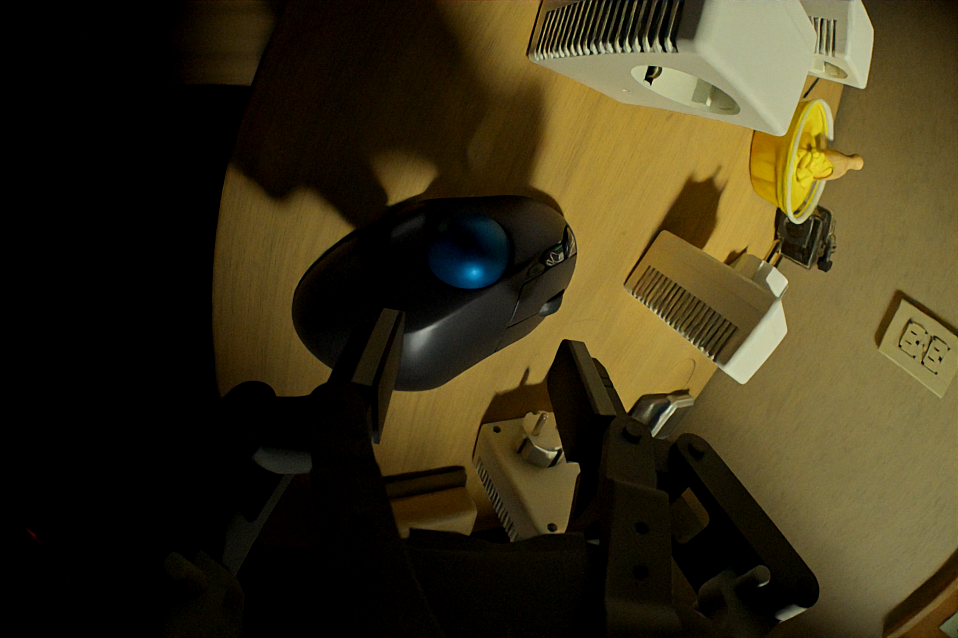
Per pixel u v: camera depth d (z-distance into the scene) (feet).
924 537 0.408
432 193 0.459
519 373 0.723
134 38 0.198
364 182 0.404
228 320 0.371
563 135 0.512
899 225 0.824
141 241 1.639
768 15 0.195
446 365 0.437
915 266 0.756
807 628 0.597
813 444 0.976
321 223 0.397
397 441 0.646
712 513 0.198
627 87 0.401
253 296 0.382
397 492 0.674
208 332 2.372
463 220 0.398
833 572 0.666
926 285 0.708
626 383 0.980
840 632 0.460
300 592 2.573
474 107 0.427
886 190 0.873
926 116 0.663
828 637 0.488
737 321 0.535
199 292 2.191
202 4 0.274
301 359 0.463
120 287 1.586
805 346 1.113
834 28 0.320
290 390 0.473
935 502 0.440
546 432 0.694
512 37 0.397
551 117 0.487
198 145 1.709
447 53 0.371
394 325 0.299
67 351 1.117
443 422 0.684
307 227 0.389
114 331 1.621
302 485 0.571
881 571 0.492
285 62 0.276
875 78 0.856
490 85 0.421
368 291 0.390
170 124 1.455
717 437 1.331
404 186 0.434
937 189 0.664
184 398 2.383
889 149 0.848
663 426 1.201
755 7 0.186
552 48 0.367
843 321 0.996
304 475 0.563
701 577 0.184
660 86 0.369
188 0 0.246
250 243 0.352
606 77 0.387
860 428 0.833
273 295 0.399
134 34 0.192
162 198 1.662
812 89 0.829
